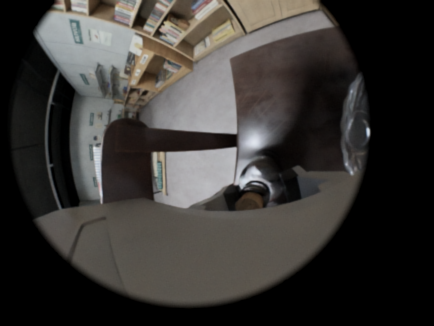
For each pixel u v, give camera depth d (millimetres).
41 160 862
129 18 524
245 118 130
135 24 641
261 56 103
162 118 2062
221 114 973
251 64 118
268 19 416
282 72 84
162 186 1818
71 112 2245
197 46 1156
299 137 72
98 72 1454
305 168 61
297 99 74
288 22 333
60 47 530
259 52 105
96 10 329
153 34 798
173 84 1787
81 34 567
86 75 1520
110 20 462
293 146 77
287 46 70
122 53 1234
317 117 55
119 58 1337
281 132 90
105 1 329
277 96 94
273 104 98
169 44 950
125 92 2394
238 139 137
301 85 68
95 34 684
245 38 705
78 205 1785
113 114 3480
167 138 110
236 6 400
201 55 1151
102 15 391
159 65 1718
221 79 974
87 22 460
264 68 103
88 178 2516
